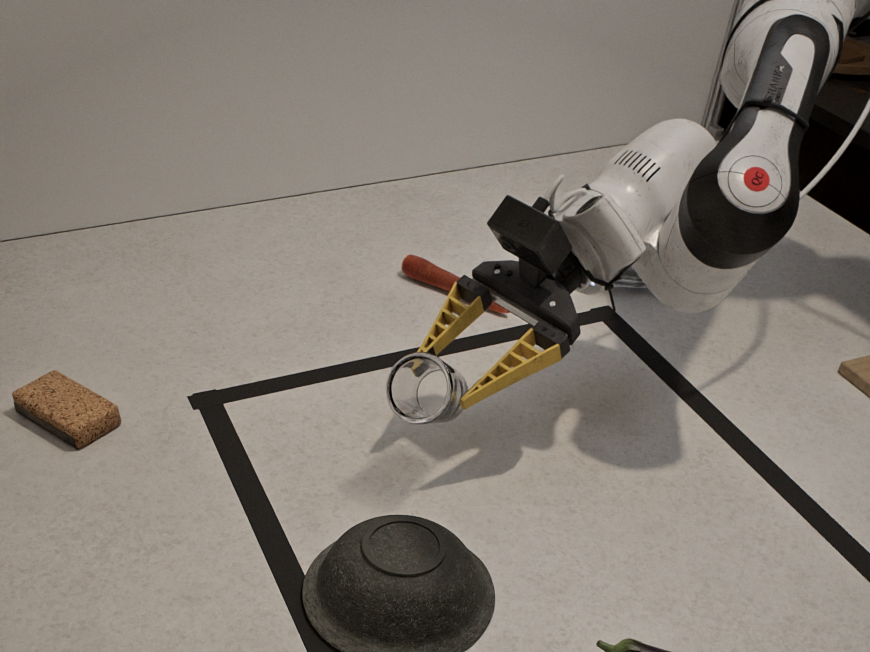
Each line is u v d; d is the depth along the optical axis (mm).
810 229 1361
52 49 1160
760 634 839
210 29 1208
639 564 895
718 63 1507
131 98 1231
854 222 2519
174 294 1212
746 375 1110
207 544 904
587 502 954
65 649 814
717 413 1058
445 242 1317
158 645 819
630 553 905
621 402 1070
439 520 932
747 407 1067
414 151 1427
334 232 1332
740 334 1169
